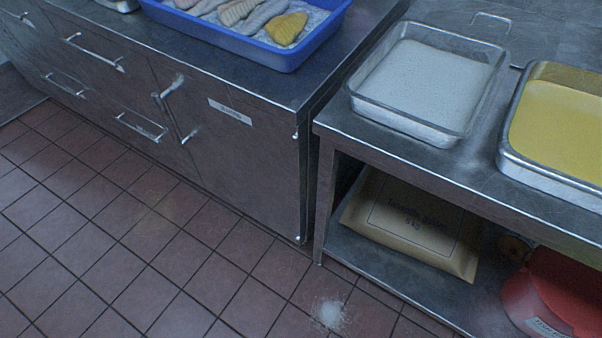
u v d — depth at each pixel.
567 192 0.528
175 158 1.362
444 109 0.643
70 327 1.270
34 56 1.449
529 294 0.941
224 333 1.249
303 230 1.197
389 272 1.161
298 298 1.322
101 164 1.747
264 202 1.155
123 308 1.308
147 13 0.881
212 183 1.324
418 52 0.756
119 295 1.338
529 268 0.933
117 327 1.267
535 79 0.698
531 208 0.541
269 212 1.196
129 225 1.528
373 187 1.228
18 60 1.631
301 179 0.915
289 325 1.263
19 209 1.587
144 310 1.302
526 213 0.536
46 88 1.714
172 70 0.865
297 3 0.914
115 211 1.574
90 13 0.931
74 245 1.472
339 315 1.283
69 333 1.257
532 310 0.947
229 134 0.940
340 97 0.710
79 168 1.733
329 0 0.876
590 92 0.667
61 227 1.526
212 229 1.511
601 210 0.519
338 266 1.400
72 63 1.247
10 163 1.757
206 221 1.536
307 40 0.710
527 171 0.539
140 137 1.426
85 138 1.861
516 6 0.916
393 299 1.317
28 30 1.260
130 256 1.437
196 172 1.338
